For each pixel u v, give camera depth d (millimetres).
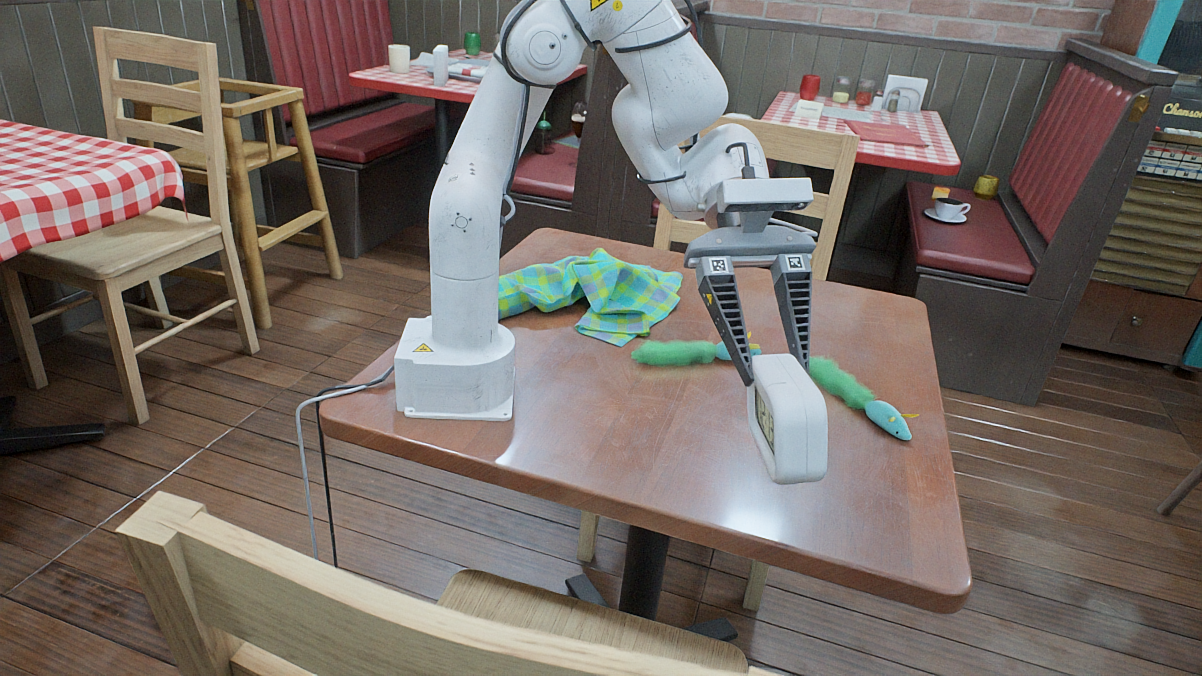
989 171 3122
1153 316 2749
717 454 879
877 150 2364
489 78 870
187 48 2016
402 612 400
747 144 800
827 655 1550
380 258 3189
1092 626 1674
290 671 512
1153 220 2621
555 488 817
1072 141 2470
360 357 2458
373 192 3197
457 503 1872
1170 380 2753
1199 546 1943
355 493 1876
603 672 377
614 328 1134
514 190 2811
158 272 2015
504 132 891
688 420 937
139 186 1660
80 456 1920
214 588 452
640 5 714
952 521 805
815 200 1646
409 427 880
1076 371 2760
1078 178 2308
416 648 399
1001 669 1552
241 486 1867
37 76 2177
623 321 1155
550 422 911
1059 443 2323
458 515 1835
